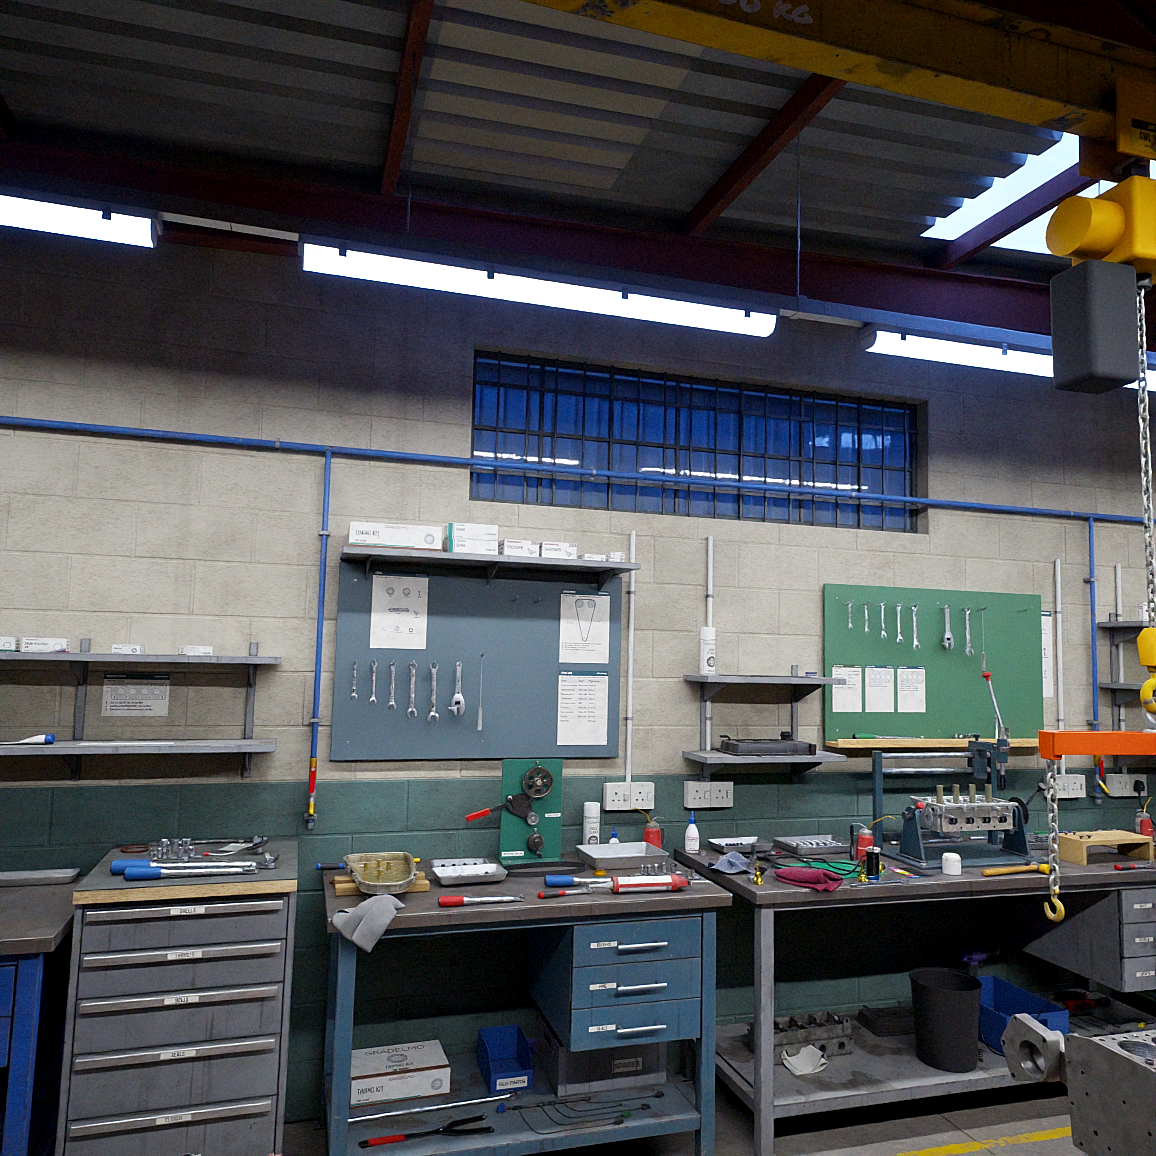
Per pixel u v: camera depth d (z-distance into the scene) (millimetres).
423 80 2968
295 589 3353
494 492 3673
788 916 3861
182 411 3283
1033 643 4321
